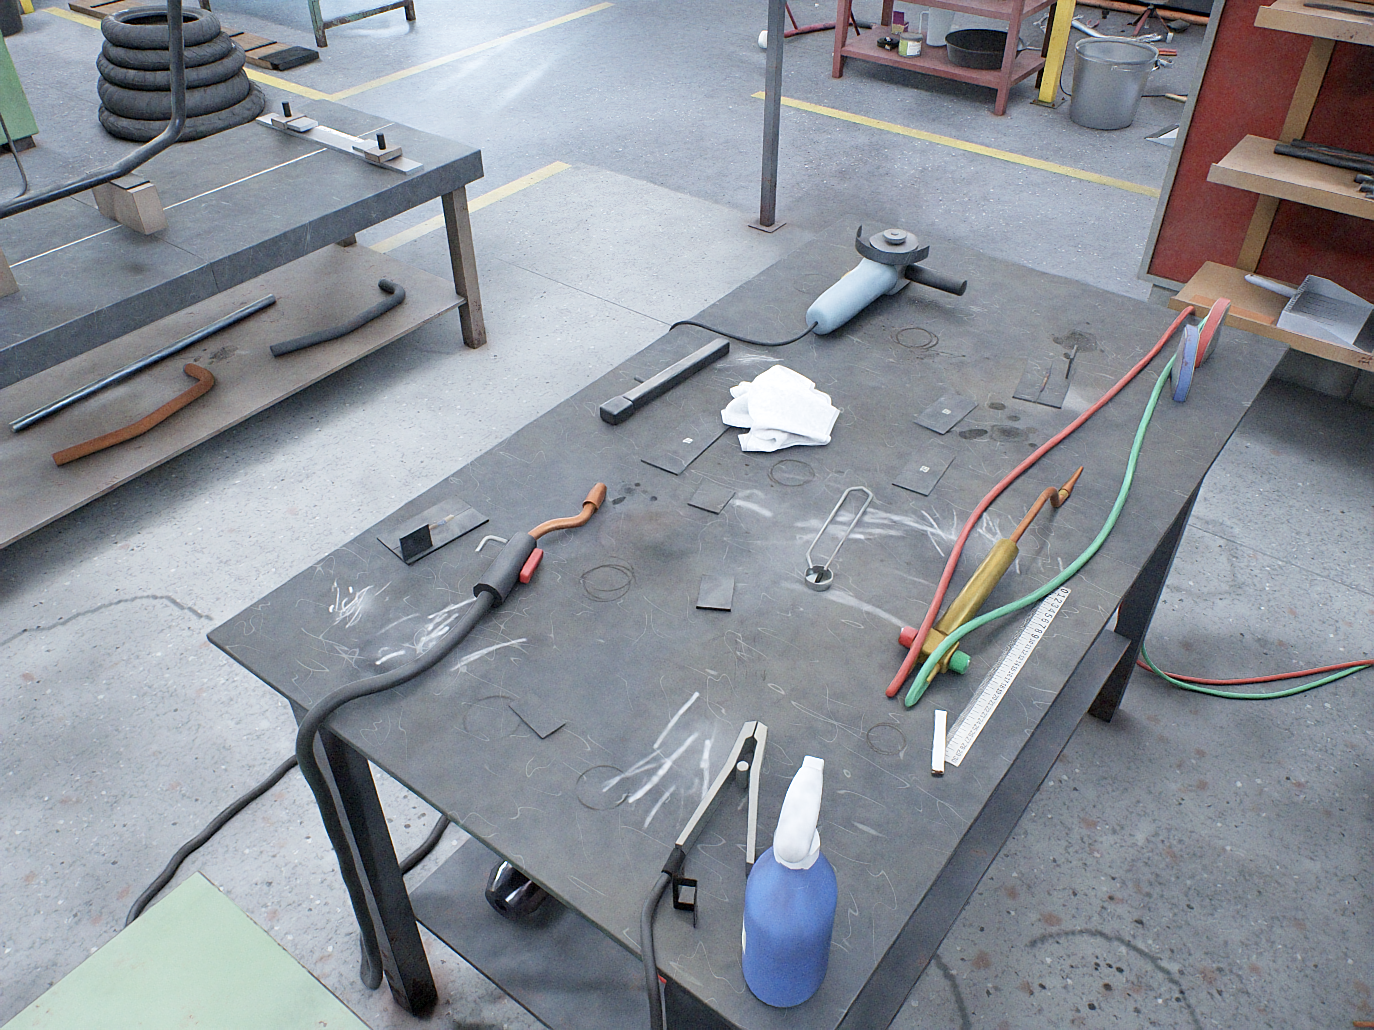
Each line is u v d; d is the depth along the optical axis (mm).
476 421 3058
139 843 2015
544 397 3150
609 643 1228
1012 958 1840
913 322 1776
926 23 5966
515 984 1566
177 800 2088
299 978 1189
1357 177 2561
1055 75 4908
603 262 3799
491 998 1789
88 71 5381
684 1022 1369
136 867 1977
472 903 1664
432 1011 1773
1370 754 2165
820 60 5484
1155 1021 1757
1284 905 1914
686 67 5406
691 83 5224
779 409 1521
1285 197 2547
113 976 1192
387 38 5782
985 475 1463
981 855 1726
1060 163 4463
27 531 2437
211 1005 1167
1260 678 2306
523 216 4087
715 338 1739
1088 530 1376
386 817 2058
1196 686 2302
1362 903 1916
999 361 1684
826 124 4806
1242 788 2103
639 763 1100
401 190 2850
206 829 2017
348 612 1267
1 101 4442
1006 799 1807
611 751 1112
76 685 2312
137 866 1979
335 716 1148
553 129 4768
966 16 6066
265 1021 1153
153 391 2865
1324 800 2082
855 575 1313
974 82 4873
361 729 1134
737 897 986
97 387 2855
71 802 2085
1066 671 1194
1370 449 2946
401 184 2842
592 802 1064
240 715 2248
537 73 5342
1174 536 1915
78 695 2290
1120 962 1834
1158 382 1619
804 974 876
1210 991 1795
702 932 960
